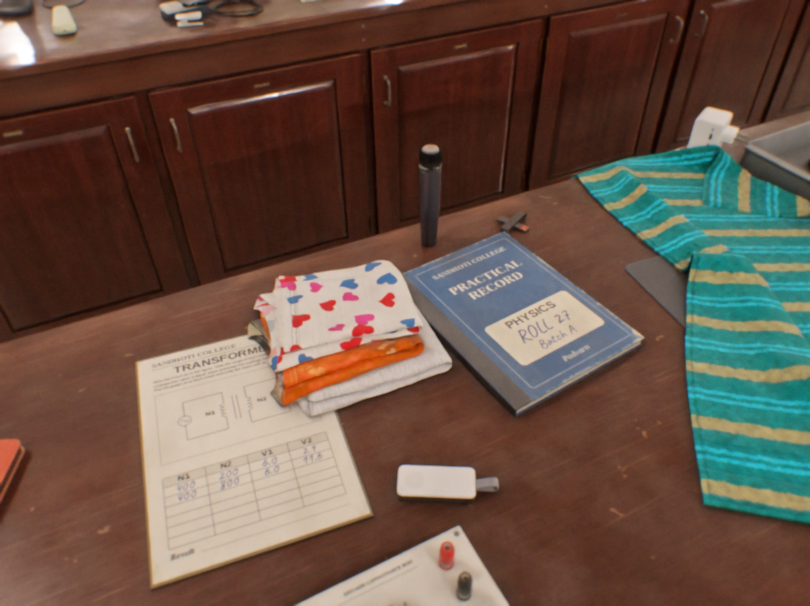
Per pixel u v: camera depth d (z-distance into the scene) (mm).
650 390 766
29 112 1621
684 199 1065
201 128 1814
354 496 661
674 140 2742
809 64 2834
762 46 2632
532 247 978
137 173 1810
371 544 625
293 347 785
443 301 868
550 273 910
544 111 2329
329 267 946
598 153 2579
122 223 1876
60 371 798
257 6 1834
